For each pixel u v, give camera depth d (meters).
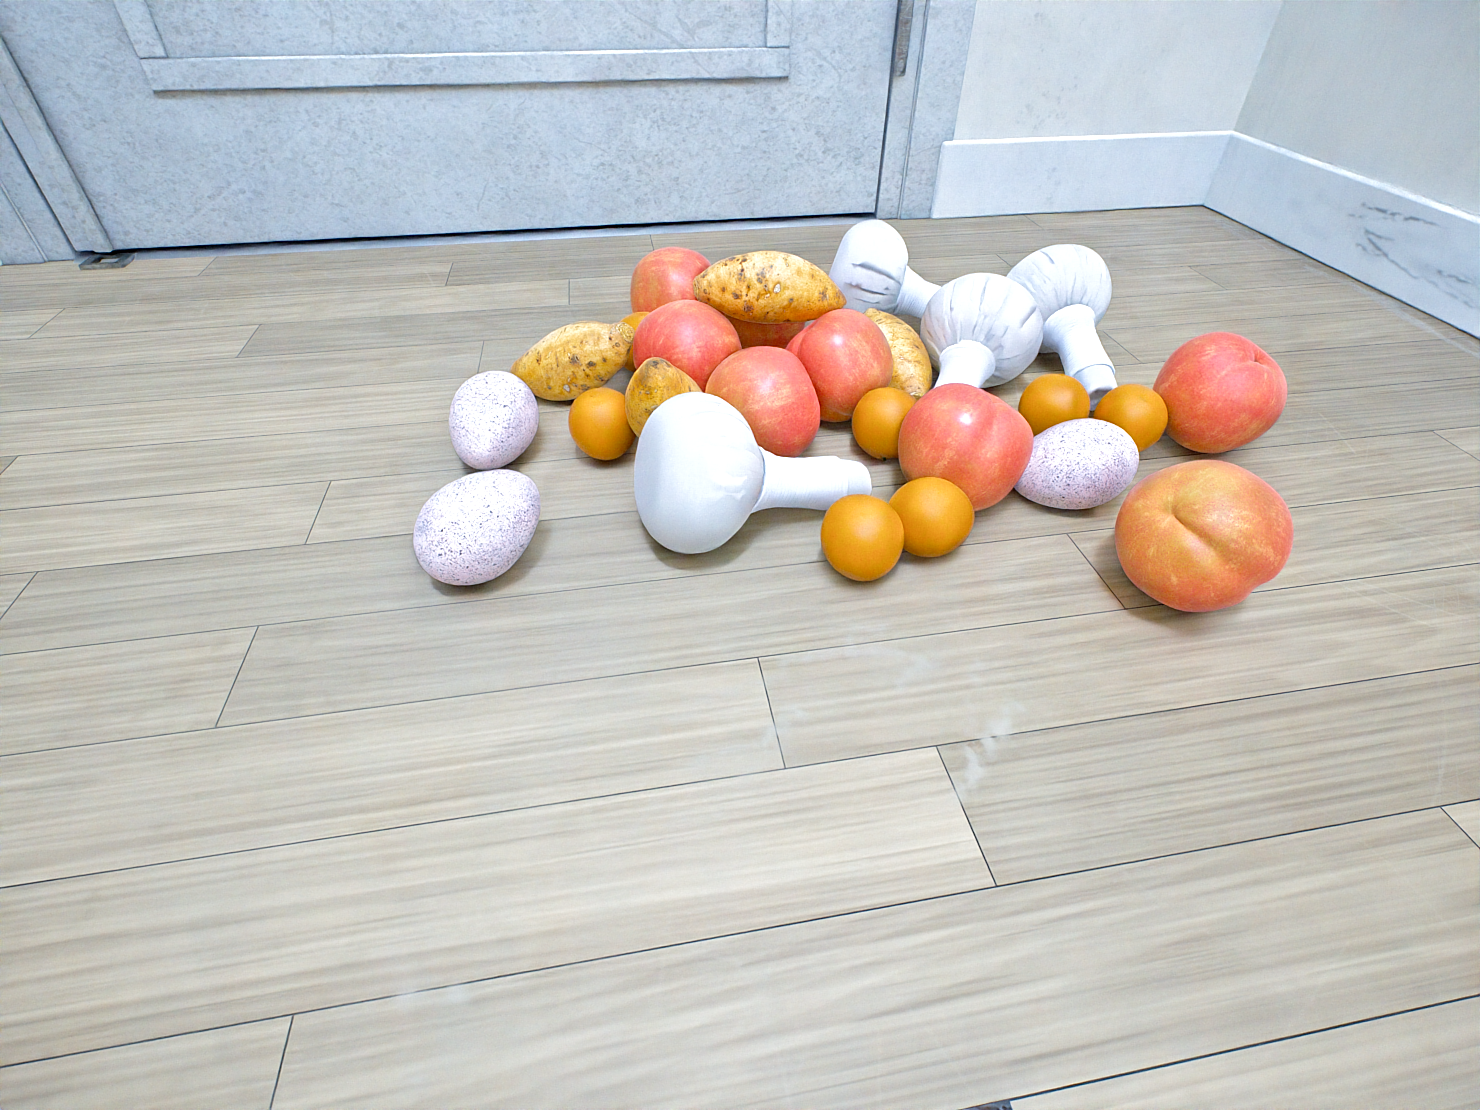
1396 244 0.776
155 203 0.819
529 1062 0.265
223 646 0.410
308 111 0.790
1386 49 0.776
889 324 0.611
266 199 0.834
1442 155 0.735
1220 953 0.294
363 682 0.392
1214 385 0.513
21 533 0.481
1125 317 0.745
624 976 0.286
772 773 0.353
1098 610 0.436
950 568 0.463
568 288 0.790
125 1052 0.266
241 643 0.412
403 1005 0.278
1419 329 0.729
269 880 0.313
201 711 0.377
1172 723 0.376
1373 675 0.401
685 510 0.415
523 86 0.808
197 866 0.317
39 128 0.745
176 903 0.306
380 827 0.331
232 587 0.445
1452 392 0.635
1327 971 0.289
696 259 0.637
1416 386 0.643
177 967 0.287
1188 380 0.524
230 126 0.786
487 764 0.356
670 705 0.382
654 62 0.810
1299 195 0.878
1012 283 0.572
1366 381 0.649
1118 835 0.331
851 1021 0.275
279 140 0.801
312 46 0.756
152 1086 0.259
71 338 0.693
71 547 0.471
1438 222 0.735
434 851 0.323
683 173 0.892
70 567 0.457
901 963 0.290
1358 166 0.818
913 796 0.345
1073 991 0.283
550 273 0.821
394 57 0.768
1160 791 0.347
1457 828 0.335
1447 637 0.422
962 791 0.347
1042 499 0.496
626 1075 0.262
